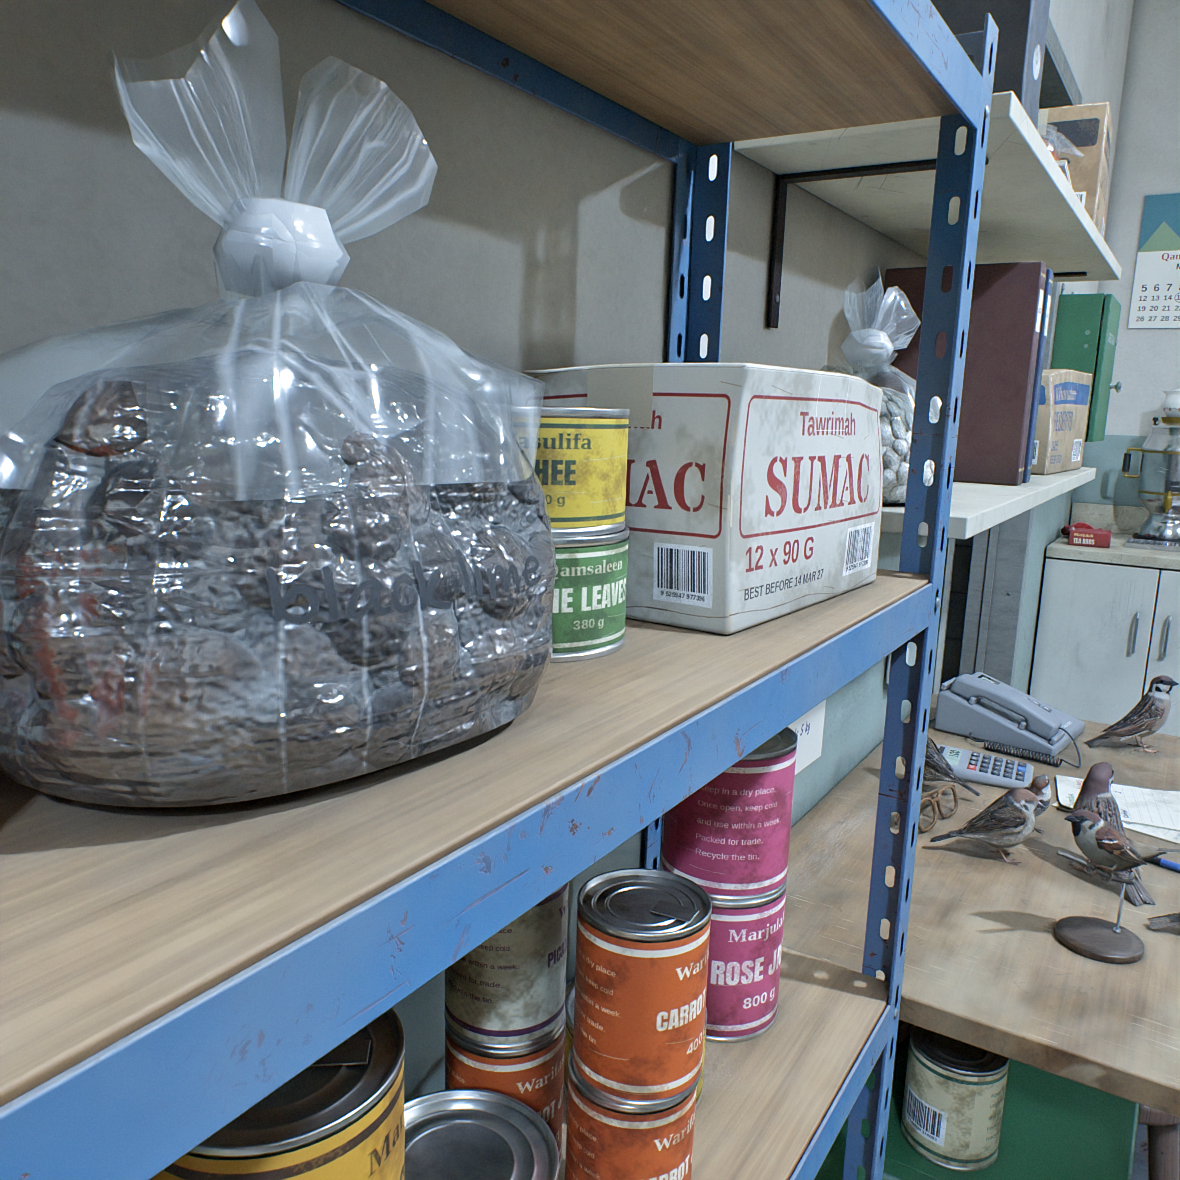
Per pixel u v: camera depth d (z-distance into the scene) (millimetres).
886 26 564
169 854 272
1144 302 3406
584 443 470
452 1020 598
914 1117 1062
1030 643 3149
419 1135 503
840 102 706
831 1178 1064
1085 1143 1083
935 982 959
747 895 744
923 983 957
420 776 333
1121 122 3371
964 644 2923
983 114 701
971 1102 1022
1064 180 1047
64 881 255
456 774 336
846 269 1221
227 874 262
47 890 251
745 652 516
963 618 3117
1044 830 1320
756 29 574
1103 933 1044
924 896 1130
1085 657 3126
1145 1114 1248
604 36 593
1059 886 1164
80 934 231
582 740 374
